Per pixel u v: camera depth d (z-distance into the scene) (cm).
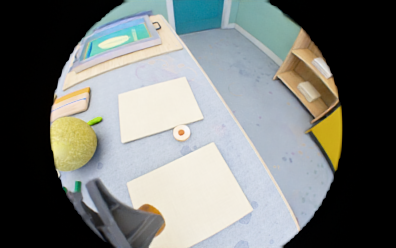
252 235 26.9
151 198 29.7
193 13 202.4
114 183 32.1
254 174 33.5
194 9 196.8
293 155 124.2
